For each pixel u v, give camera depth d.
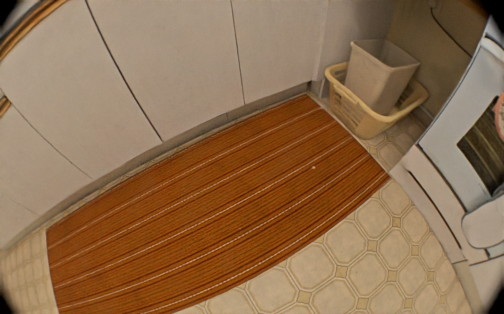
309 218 0.715
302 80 0.927
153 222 0.746
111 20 0.347
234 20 0.538
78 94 0.439
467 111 0.305
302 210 0.735
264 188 0.799
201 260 0.657
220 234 0.709
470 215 0.330
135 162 0.876
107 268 0.629
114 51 0.421
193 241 0.698
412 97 0.873
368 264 0.591
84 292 0.551
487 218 0.256
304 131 0.942
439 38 0.554
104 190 0.849
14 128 0.322
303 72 0.884
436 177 0.497
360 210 0.712
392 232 0.640
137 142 0.723
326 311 0.521
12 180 0.405
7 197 0.413
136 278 0.614
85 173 0.665
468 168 0.352
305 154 0.871
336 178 0.795
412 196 0.684
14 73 0.229
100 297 0.550
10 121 0.297
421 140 0.516
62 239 0.690
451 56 0.543
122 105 0.570
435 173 0.497
